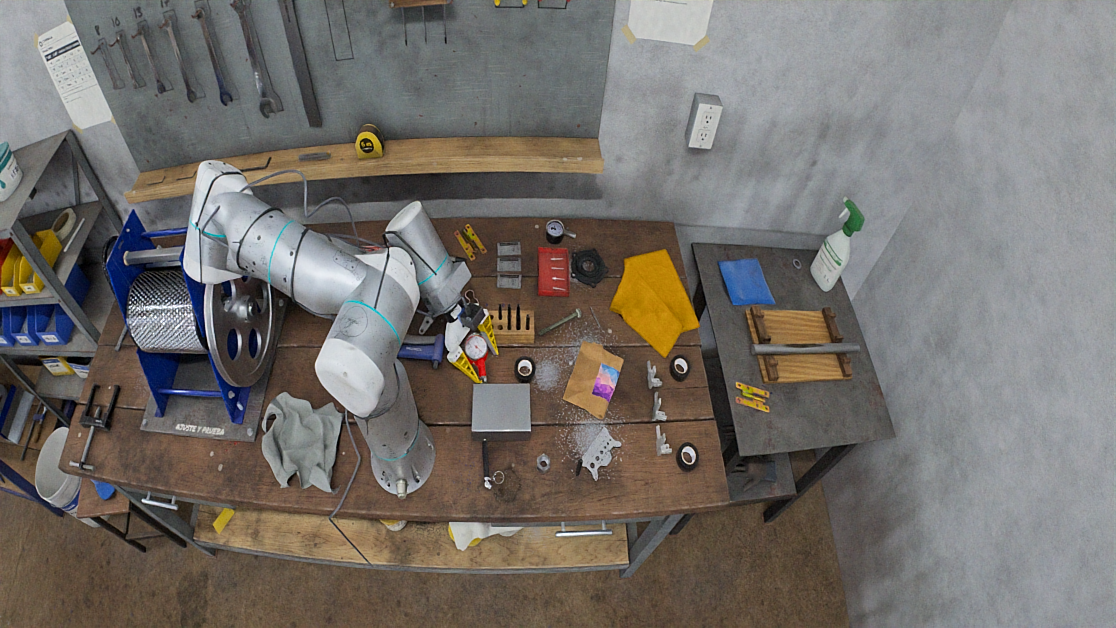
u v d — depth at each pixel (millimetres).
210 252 777
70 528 1689
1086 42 546
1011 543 863
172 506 1120
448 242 1385
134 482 991
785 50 1035
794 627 1638
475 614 1699
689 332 1248
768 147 1251
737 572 1764
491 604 1719
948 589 1099
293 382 1153
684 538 1841
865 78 1054
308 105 1101
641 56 1083
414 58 1051
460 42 1029
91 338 1208
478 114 1168
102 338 1200
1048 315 779
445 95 1126
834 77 1068
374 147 1148
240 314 995
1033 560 771
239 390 1118
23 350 1260
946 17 873
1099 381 602
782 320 1360
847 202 1266
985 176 991
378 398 745
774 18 979
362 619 1668
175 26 904
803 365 1283
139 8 847
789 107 1152
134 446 1038
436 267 1011
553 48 1044
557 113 1169
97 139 1108
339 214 1422
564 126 1196
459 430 1106
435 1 910
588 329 1246
